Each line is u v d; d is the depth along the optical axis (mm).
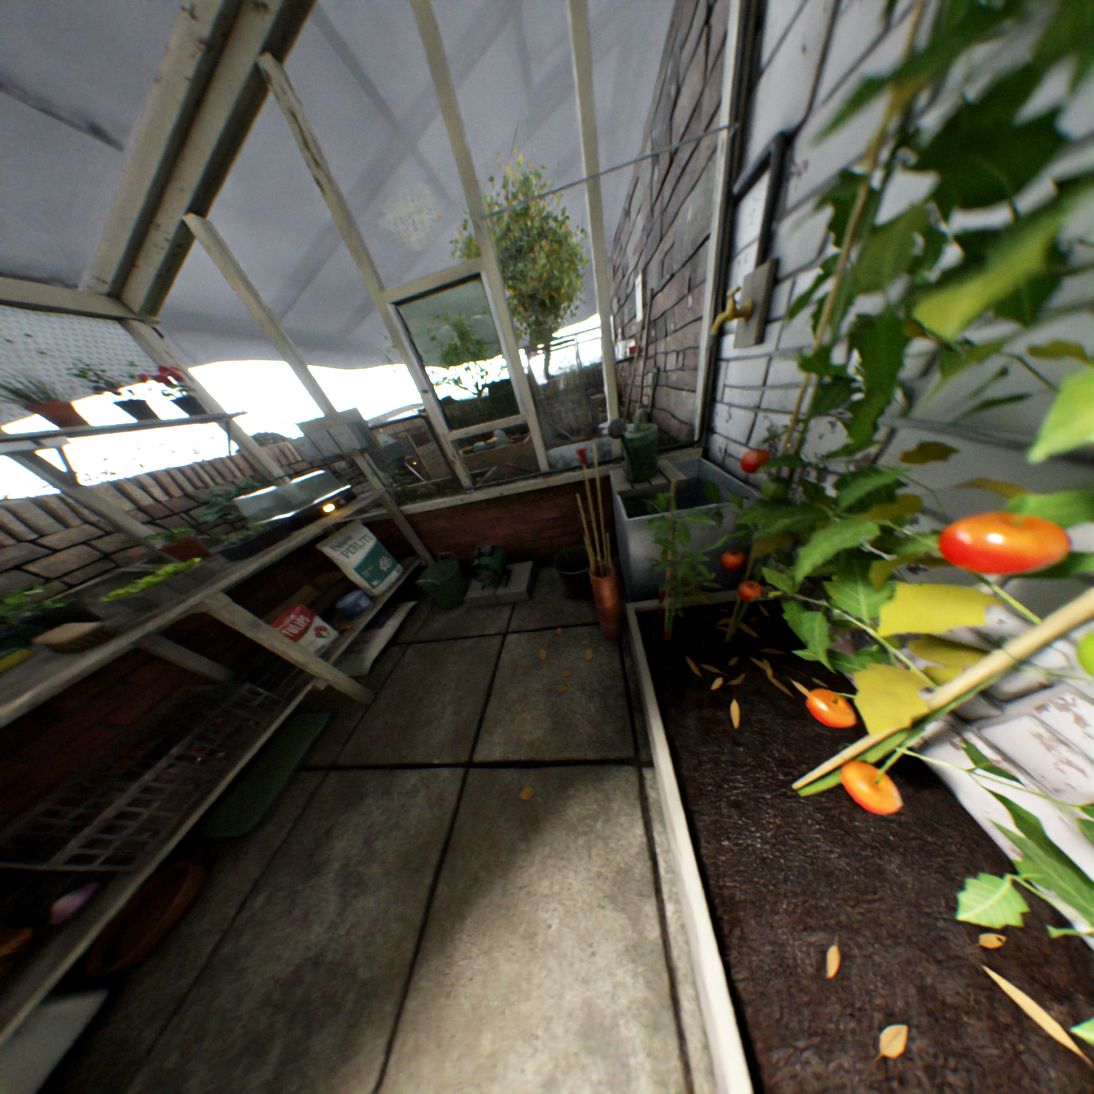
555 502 1503
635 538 937
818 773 449
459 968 563
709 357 1064
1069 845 362
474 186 821
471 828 751
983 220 353
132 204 843
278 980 599
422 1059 489
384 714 1115
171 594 728
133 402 927
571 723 929
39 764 751
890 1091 306
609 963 531
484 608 1558
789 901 424
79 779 674
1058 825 370
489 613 1512
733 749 605
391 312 1013
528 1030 491
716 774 573
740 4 636
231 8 650
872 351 227
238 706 951
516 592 1481
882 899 410
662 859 631
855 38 462
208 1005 590
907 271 337
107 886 589
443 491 1531
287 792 936
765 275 718
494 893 641
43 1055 534
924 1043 322
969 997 337
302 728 1110
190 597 711
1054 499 194
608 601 1019
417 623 1574
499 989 533
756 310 774
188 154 794
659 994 493
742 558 630
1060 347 208
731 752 601
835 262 438
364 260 929
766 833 491
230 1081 510
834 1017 346
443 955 581
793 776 541
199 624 1084
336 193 845
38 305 855
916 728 303
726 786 554
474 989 538
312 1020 548
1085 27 180
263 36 675
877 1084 310
